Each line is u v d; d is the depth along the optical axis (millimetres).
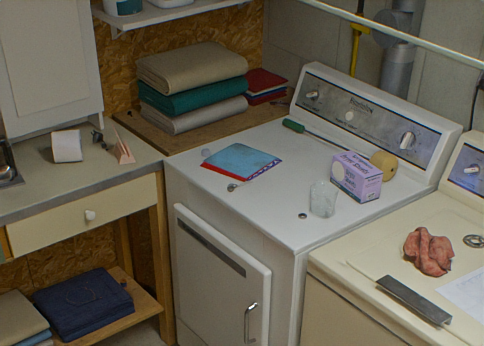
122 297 2742
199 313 2552
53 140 2262
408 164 2233
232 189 2185
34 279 2823
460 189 2121
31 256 2750
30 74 2183
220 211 2185
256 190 2181
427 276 1855
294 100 2552
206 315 2512
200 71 2390
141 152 2393
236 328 2366
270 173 2262
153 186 2409
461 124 2278
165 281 2736
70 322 2634
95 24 2383
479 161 2063
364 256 1920
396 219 2063
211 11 2648
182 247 2432
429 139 2165
